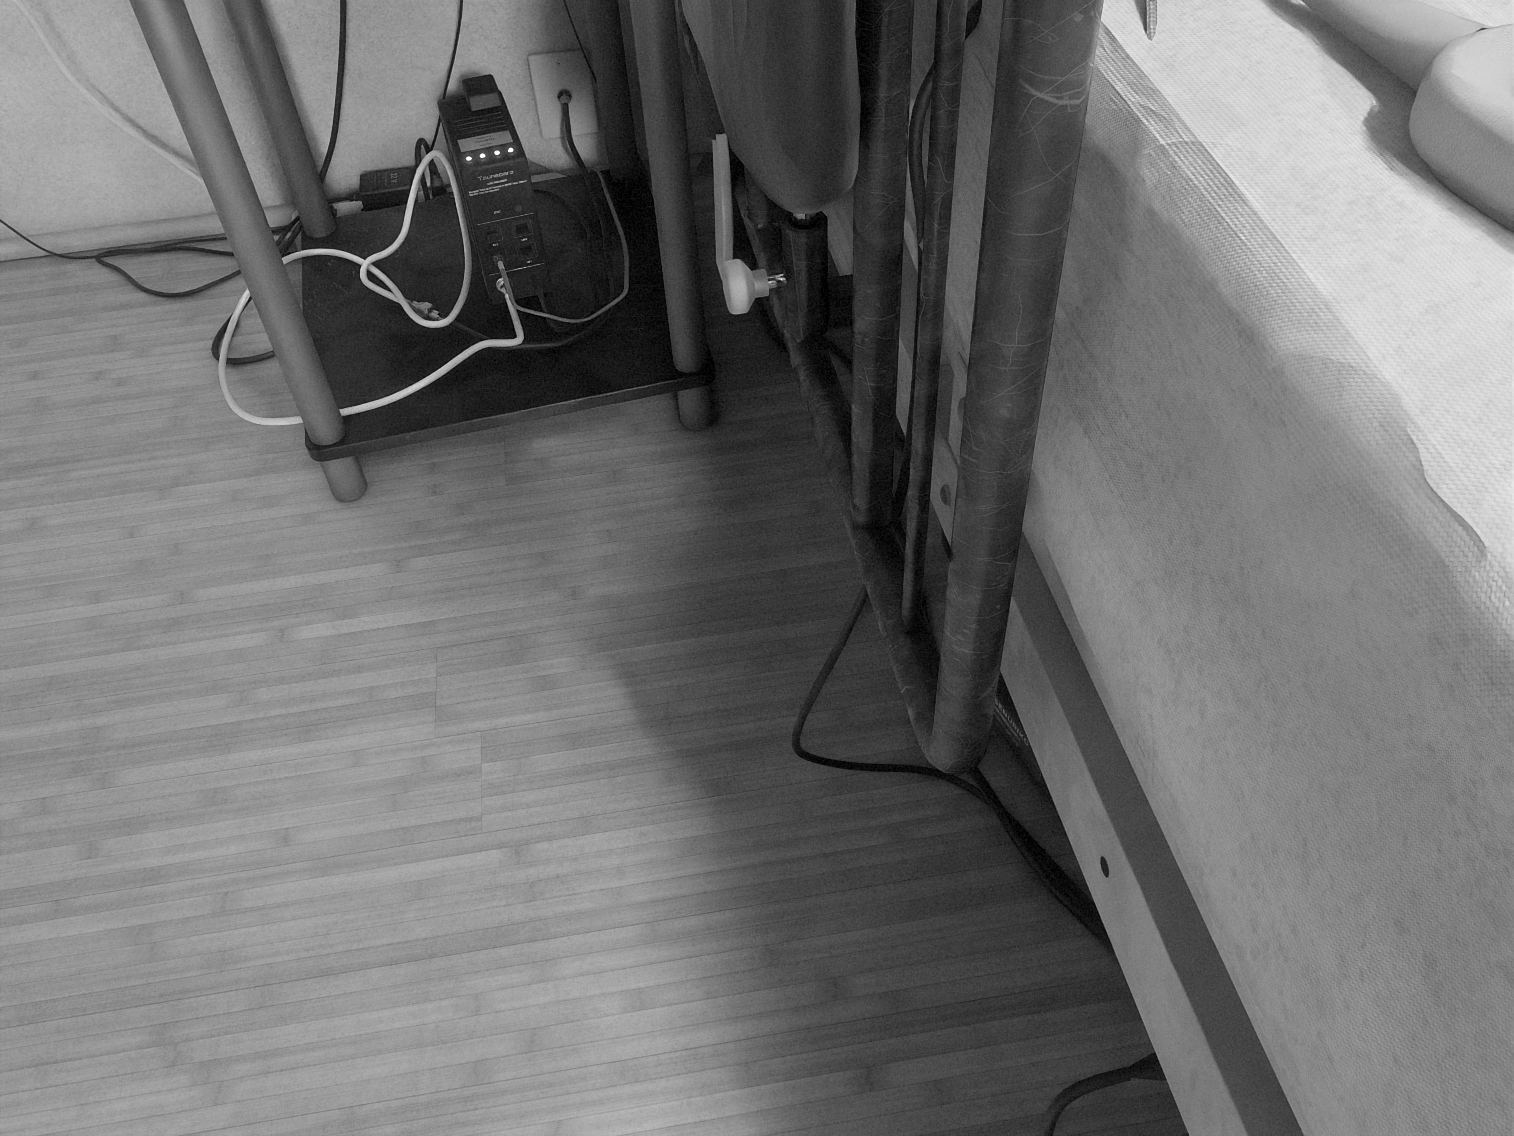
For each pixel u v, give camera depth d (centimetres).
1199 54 36.9
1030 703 58.9
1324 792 31.7
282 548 118.5
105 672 109.4
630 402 130.2
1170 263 35.3
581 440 126.6
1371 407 28.1
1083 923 89.3
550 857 95.2
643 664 107.2
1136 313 38.6
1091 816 53.0
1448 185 31.1
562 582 113.9
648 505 120.0
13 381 137.6
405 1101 83.5
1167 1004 47.9
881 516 66.8
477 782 100.0
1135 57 38.3
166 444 129.3
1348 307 29.6
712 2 45.6
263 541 119.2
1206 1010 45.5
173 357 139.1
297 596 114.3
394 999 88.3
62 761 103.3
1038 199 34.9
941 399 68.6
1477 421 26.5
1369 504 28.0
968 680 51.1
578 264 134.3
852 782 98.3
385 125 150.1
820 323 76.7
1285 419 30.8
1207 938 47.3
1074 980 86.9
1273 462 31.9
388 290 132.7
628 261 133.8
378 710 105.3
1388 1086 29.1
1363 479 28.1
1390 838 29.6
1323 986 31.1
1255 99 34.8
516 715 104.2
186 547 119.2
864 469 64.2
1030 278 36.8
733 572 113.7
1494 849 26.2
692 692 104.9
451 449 126.7
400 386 121.9
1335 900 31.1
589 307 129.0
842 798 97.4
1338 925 31.0
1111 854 51.3
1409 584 27.1
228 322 141.5
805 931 90.2
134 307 145.8
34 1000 89.5
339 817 98.5
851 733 101.4
